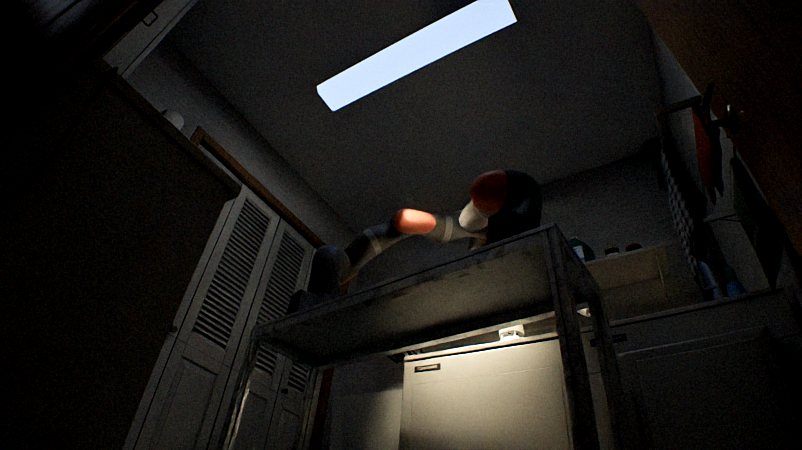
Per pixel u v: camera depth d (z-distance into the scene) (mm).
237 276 2500
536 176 3006
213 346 2217
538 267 1248
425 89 2589
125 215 672
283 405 2502
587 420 795
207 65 2621
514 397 1508
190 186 800
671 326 1355
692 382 1193
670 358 1268
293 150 3076
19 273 517
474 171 3036
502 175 1489
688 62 1045
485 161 2957
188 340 2103
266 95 2747
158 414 1856
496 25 2180
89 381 554
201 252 780
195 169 822
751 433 1025
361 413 2076
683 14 968
